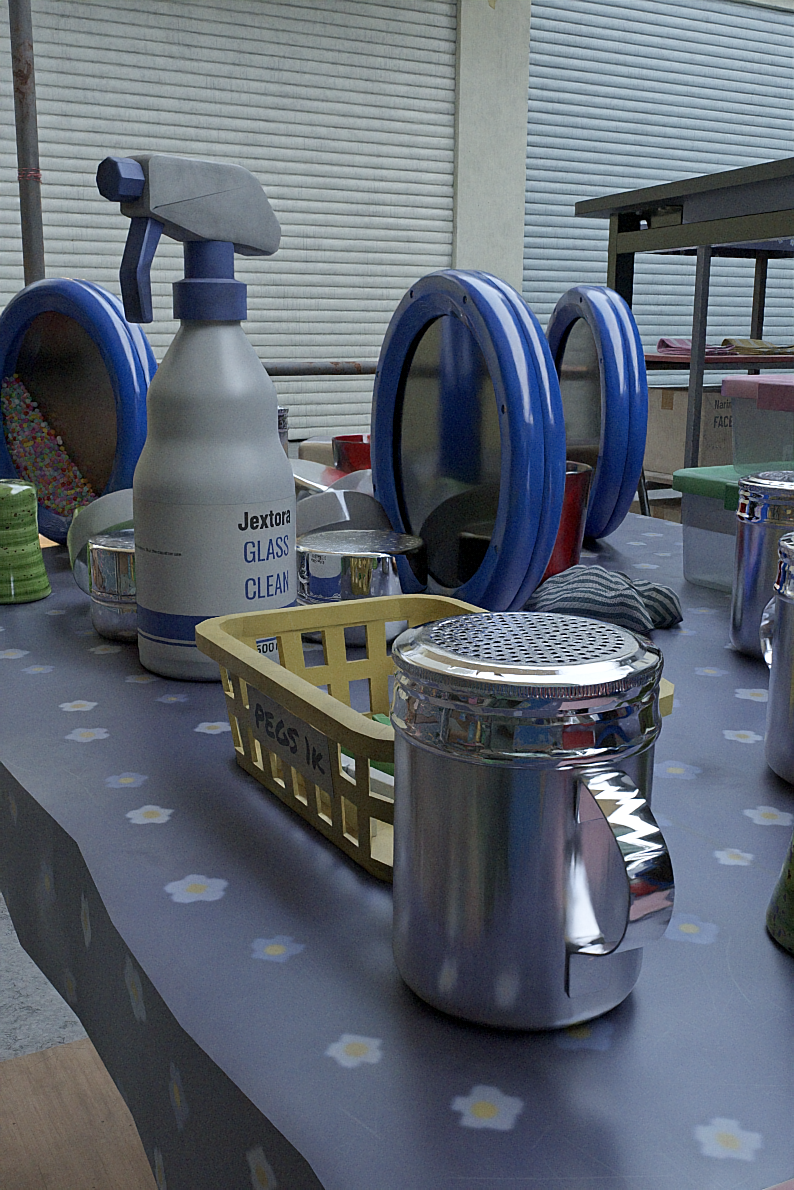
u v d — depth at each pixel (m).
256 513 0.579
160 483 0.574
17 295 0.909
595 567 0.710
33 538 0.754
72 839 0.420
